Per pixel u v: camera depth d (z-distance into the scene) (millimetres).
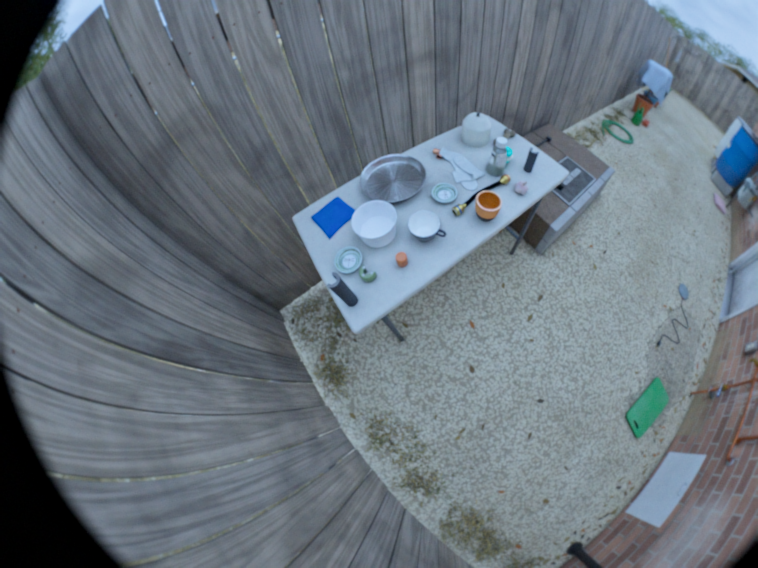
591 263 1570
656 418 960
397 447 1077
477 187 954
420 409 1186
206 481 233
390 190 944
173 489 142
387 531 575
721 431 475
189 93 415
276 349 1066
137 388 227
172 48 283
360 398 1217
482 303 1477
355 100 838
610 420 1034
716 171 1982
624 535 447
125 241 371
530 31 1010
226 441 387
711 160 2378
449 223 874
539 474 937
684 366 1090
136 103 293
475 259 1624
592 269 1547
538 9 898
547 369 1252
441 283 1551
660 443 853
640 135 2449
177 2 196
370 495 746
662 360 1156
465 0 709
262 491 351
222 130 576
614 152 2206
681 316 1286
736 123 1503
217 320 722
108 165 304
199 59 370
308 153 876
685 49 2944
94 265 224
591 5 1009
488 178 978
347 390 1239
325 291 1542
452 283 1548
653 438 890
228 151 638
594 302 1429
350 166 1068
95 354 151
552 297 1469
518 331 1379
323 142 889
